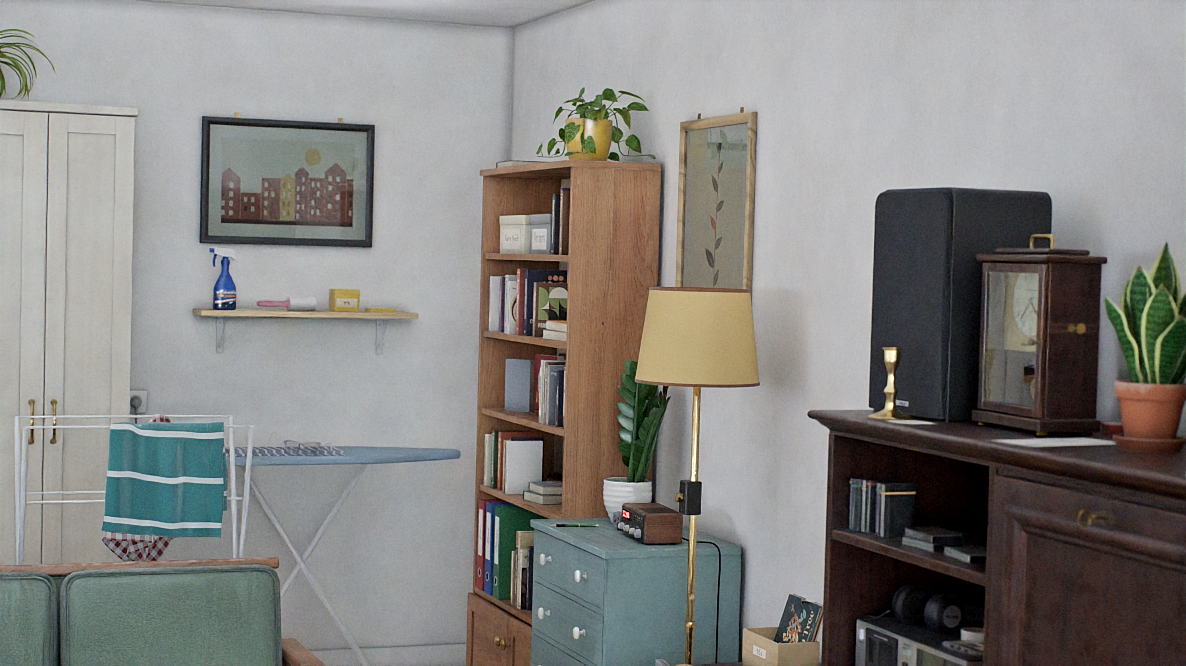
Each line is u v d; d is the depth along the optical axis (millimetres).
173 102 6905
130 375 6896
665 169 5908
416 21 7207
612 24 6349
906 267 3838
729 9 5477
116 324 6300
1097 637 3064
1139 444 3203
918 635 3791
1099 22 3817
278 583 4878
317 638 7183
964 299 3735
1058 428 3474
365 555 7234
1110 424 3531
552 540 5599
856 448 3962
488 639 6502
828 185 4895
